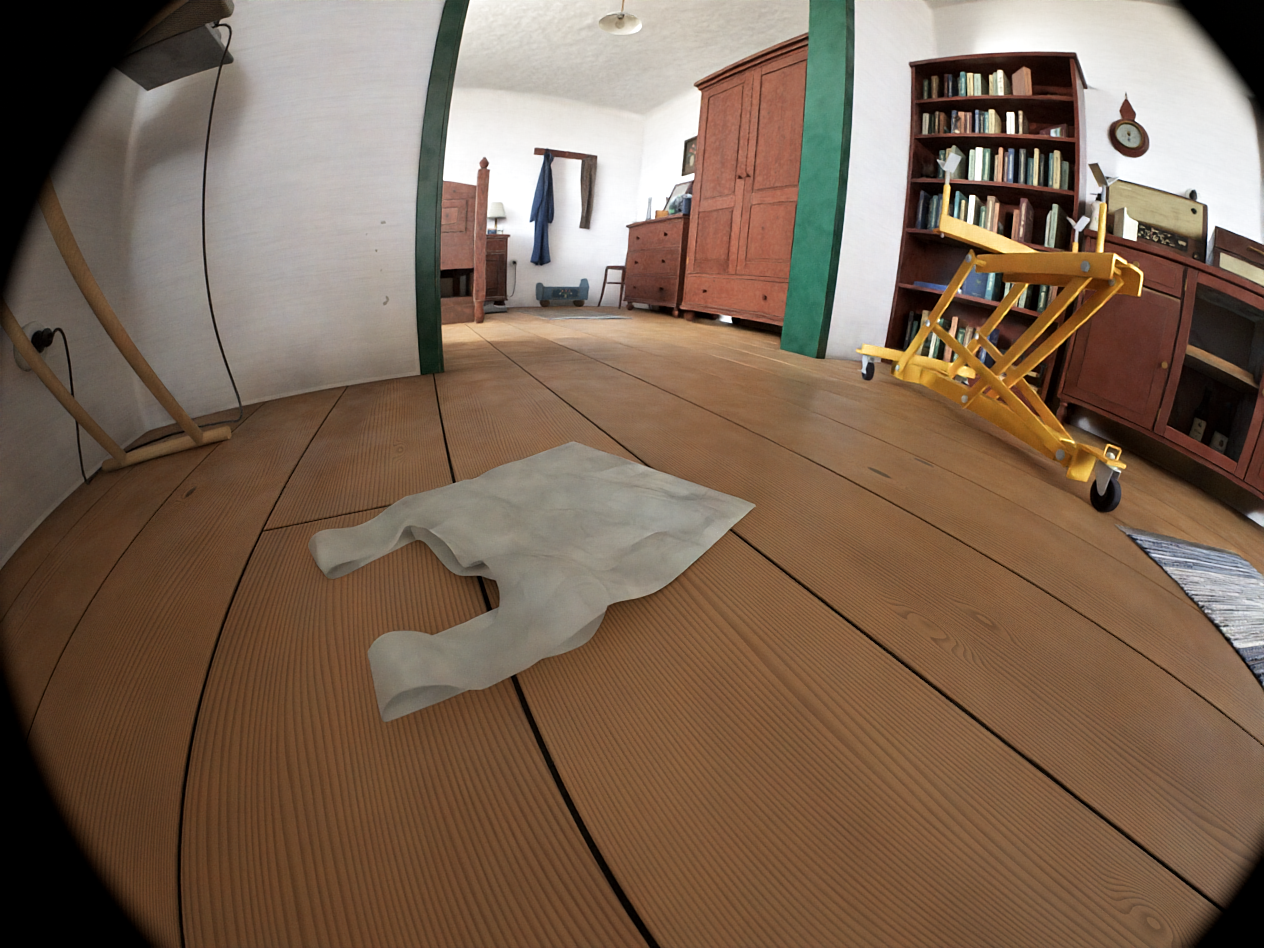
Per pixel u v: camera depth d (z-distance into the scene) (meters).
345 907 0.086
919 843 0.142
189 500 0.329
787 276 2.127
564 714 0.214
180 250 0.448
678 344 1.676
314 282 0.714
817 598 0.326
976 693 0.228
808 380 1.211
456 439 0.573
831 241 1.509
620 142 3.766
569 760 0.188
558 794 0.169
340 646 0.222
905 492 0.529
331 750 0.156
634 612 0.298
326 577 0.278
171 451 0.431
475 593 0.295
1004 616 0.300
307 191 0.602
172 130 0.272
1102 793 0.131
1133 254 0.768
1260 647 0.163
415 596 0.281
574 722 0.210
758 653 0.269
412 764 0.165
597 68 2.578
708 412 0.783
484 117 2.942
